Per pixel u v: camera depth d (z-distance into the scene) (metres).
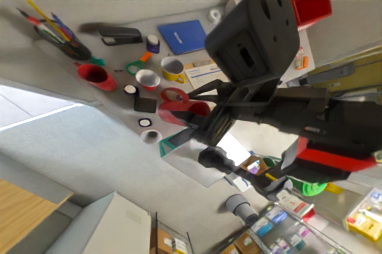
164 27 0.464
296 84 1.982
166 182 1.553
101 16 0.376
